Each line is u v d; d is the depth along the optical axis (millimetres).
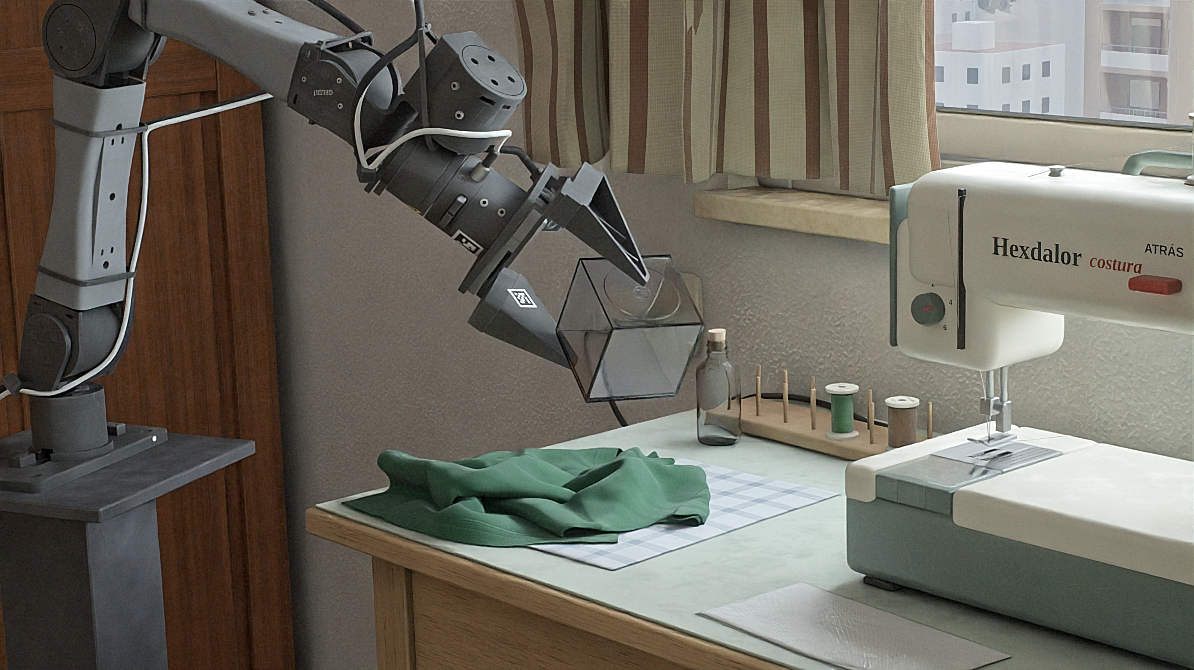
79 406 1899
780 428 1959
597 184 1678
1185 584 1364
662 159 1965
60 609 1911
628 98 1968
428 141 1641
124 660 1941
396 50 1633
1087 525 1414
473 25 2419
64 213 1840
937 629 1477
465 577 1661
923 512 1518
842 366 2088
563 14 2060
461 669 1762
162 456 1947
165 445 1984
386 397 2656
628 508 1724
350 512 1789
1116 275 1407
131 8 1763
